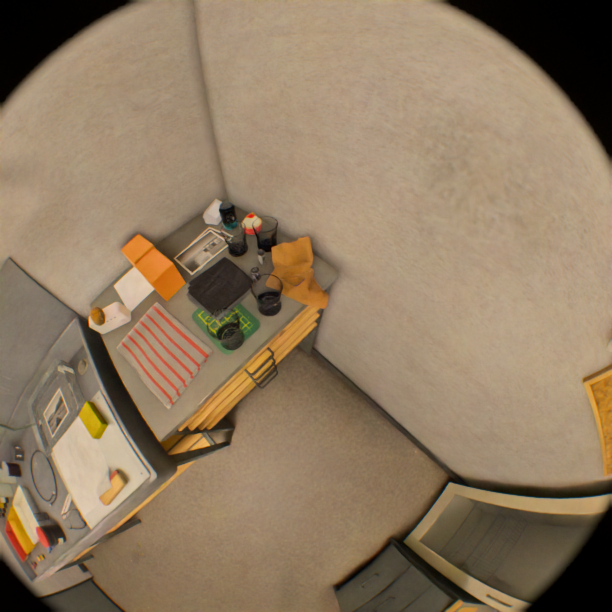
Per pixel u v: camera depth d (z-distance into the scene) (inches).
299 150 17.56
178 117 17.09
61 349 23.55
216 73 12.86
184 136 19.98
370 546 38.11
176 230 30.58
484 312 15.07
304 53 7.88
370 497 44.29
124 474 16.81
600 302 3.98
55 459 15.89
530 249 8.42
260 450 49.85
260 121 16.94
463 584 11.20
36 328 18.27
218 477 46.76
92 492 15.13
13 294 12.83
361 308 30.08
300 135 15.94
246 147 21.52
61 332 22.80
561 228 5.30
